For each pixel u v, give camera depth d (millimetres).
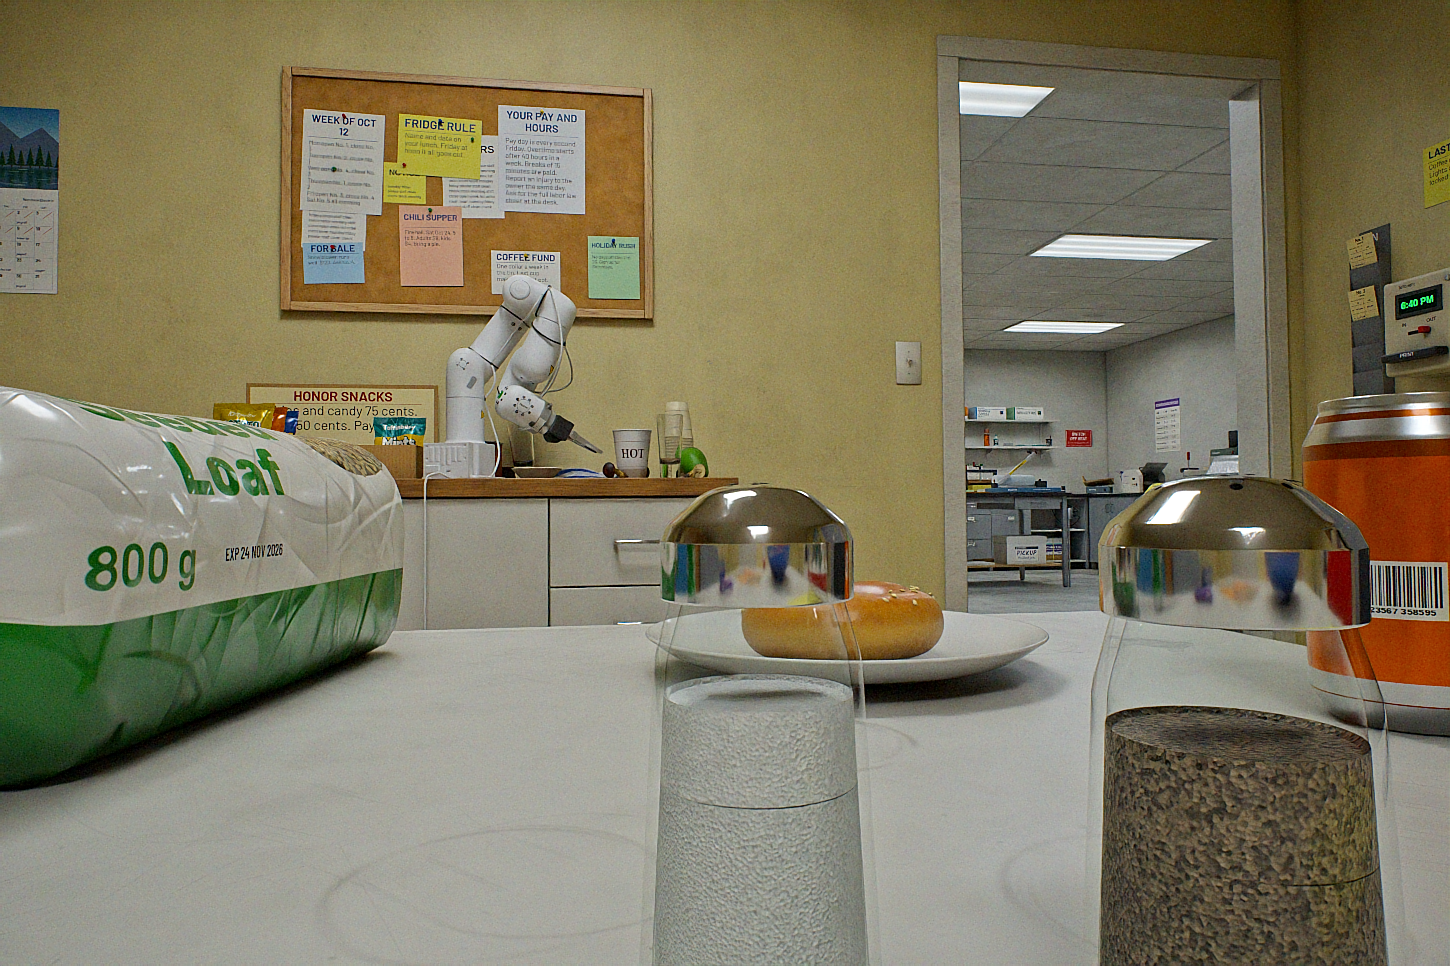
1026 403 11784
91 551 280
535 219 2345
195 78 2243
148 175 2220
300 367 2260
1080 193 5812
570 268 2355
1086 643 546
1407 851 221
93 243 2196
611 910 193
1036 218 6320
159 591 311
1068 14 2614
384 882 208
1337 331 2583
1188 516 121
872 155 2509
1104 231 6639
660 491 1957
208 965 171
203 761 308
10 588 265
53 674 272
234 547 359
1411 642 325
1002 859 218
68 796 272
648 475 2154
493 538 1909
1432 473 323
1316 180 2655
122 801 267
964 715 365
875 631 420
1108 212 6201
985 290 8466
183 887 206
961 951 174
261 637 381
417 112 2308
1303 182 2703
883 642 421
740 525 146
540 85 2350
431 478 1925
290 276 2244
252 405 1991
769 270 2454
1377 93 2451
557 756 311
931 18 2548
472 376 1965
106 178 2205
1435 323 2142
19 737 269
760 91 2465
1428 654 322
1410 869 210
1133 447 11377
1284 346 2675
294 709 386
